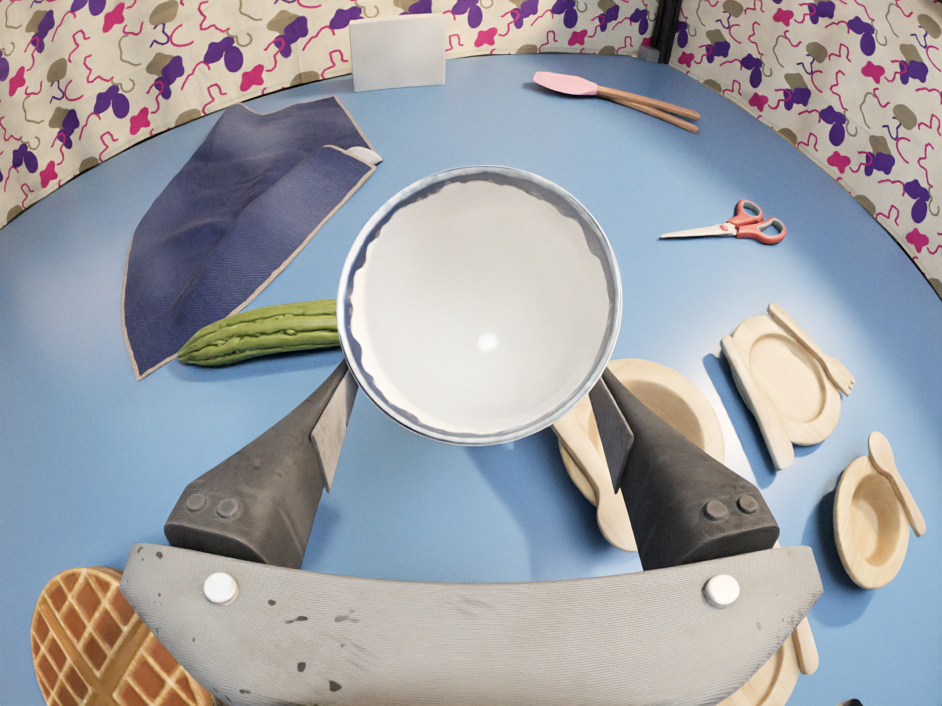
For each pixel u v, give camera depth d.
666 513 0.076
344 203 0.429
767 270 0.405
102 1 0.326
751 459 0.276
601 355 0.113
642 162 0.515
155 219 0.409
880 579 0.176
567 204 0.121
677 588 0.052
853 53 0.418
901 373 0.328
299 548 0.084
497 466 0.274
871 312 0.383
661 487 0.081
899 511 0.207
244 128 0.527
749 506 0.068
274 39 0.575
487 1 0.672
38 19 0.248
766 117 0.702
